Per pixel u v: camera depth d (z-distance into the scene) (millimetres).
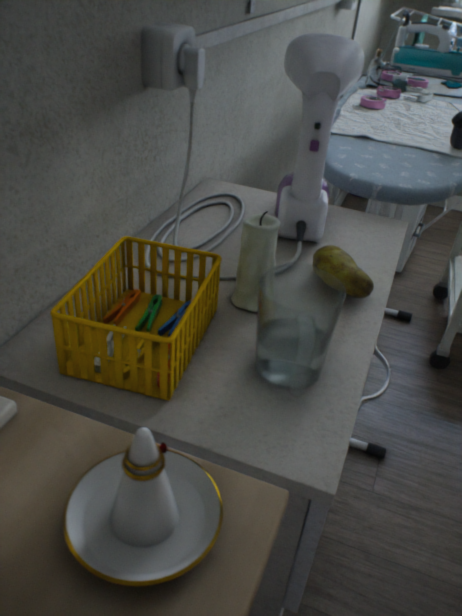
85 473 344
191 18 820
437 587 1327
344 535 1423
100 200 717
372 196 981
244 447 508
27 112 544
